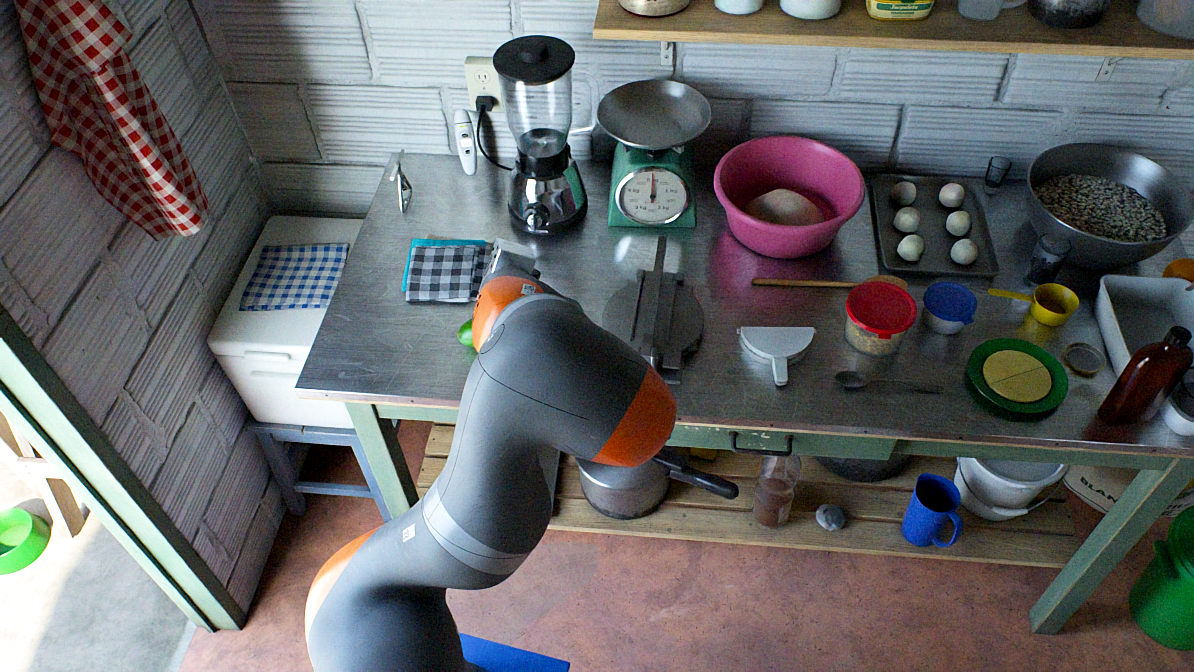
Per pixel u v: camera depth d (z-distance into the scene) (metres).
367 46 1.861
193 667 2.143
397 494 1.938
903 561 2.274
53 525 2.410
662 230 1.856
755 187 1.917
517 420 0.890
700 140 1.948
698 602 2.218
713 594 2.231
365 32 1.837
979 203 1.861
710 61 1.799
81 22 1.365
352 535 2.368
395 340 1.676
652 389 0.914
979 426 1.511
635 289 1.689
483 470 0.916
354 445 2.141
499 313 1.141
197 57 1.854
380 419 1.745
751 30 1.512
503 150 2.022
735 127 1.911
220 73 2.048
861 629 2.159
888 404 1.547
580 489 2.150
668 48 1.780
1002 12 1.531
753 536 2.055
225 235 2.016
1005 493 1.950
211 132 1.928
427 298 1.730
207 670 2.137
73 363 1.530
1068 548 2.012
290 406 2.052
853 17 1.531
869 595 2.216
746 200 1.901
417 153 2.056
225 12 1.826
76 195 1.513
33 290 1.423
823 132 1.898
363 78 1.913
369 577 1.019
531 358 0.872
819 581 2.244
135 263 1.686
